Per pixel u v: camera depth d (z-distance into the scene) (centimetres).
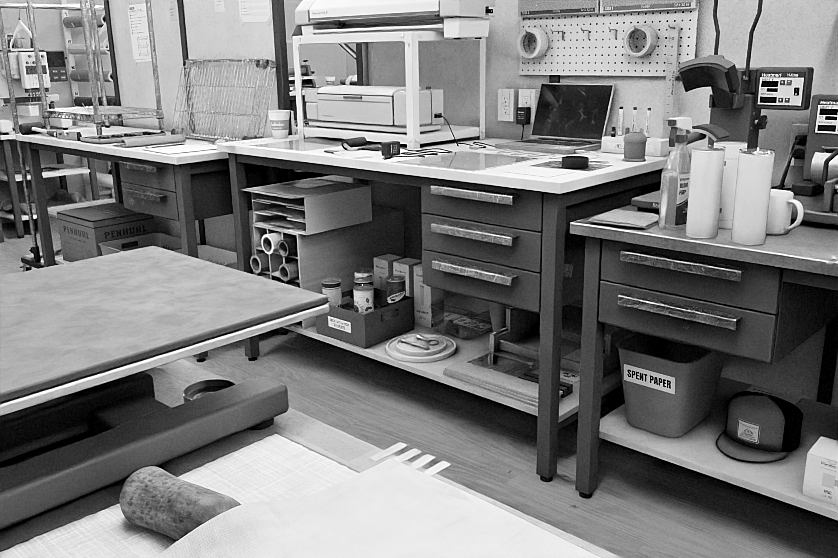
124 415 89.9
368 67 343.2
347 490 82.4
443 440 263.8
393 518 77.3
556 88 286.5
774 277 177.5
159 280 102.4
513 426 272.7
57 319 88.0
